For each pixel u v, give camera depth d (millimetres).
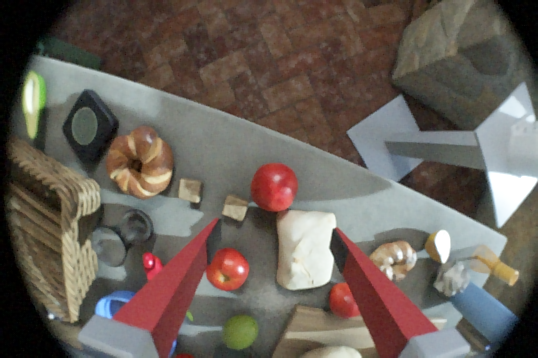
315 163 305
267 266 329
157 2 992
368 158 1217
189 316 303
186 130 288
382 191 318
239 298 338
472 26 519
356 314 290
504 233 1045
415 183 1276
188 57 1076
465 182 1303
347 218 323
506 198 455
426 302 370
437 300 372
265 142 297
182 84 1101
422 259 347
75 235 222
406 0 1064
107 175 291
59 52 683
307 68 1125
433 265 352
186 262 90
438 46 719
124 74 1061
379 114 1176
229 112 1146
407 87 1099
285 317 350
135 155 260
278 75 1125
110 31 997
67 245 199
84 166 285
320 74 1135
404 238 336
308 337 342
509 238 993
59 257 297
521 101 407
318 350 314
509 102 406
